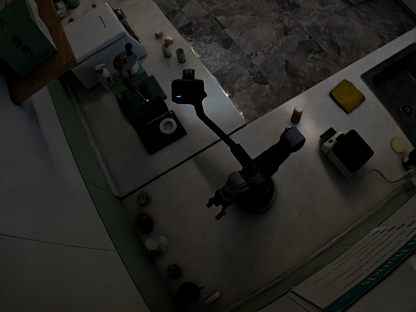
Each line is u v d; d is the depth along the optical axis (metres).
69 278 0.540
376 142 1.247
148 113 1.125
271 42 2.509
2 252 0.387
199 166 1.292
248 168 0.823
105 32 1.274
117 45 1.312
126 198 1.280
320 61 2.412
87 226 0.791
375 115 1.285
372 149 1.240
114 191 1.231
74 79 1.499
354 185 1.203
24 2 0.612
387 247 0.543
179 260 1.183
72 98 1.392
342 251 0.850
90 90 1.465
